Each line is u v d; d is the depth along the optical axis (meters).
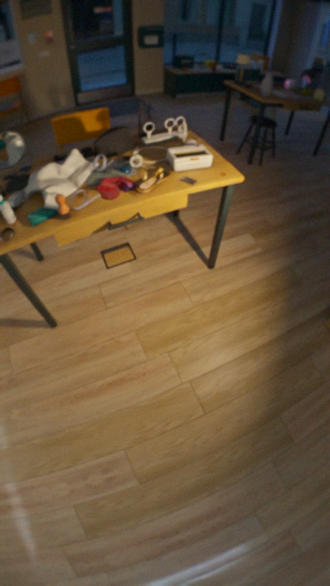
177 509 1.027
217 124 3.135
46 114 3.426
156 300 1.668
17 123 3.301
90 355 1.461
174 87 3.537
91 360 1.445
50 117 3.368
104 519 0.980
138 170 1.180
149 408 1.314
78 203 1.047
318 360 1.460
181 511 1.021
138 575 0.812
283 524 0.955
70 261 1.822
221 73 3.511
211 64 3.639
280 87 2.278
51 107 3.379
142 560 0.864
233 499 1.052
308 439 1.206
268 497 1.047
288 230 2.049
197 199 2.210
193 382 1.397
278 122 3.369
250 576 0.798
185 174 1.167
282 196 2.299
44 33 2.368
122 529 0.957
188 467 1.149
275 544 0.894
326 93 4.599
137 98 3.694
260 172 2.504
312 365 1.443
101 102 3.633
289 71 4.076
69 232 1.026
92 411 1.290
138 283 1.733
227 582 0.786
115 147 1.230
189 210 2.129
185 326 1.577
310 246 1.964
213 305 1.658
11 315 1.575
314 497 1.022
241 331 1.565
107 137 1.186
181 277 1.766
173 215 2.090
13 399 1.287
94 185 1.114
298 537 0.902
